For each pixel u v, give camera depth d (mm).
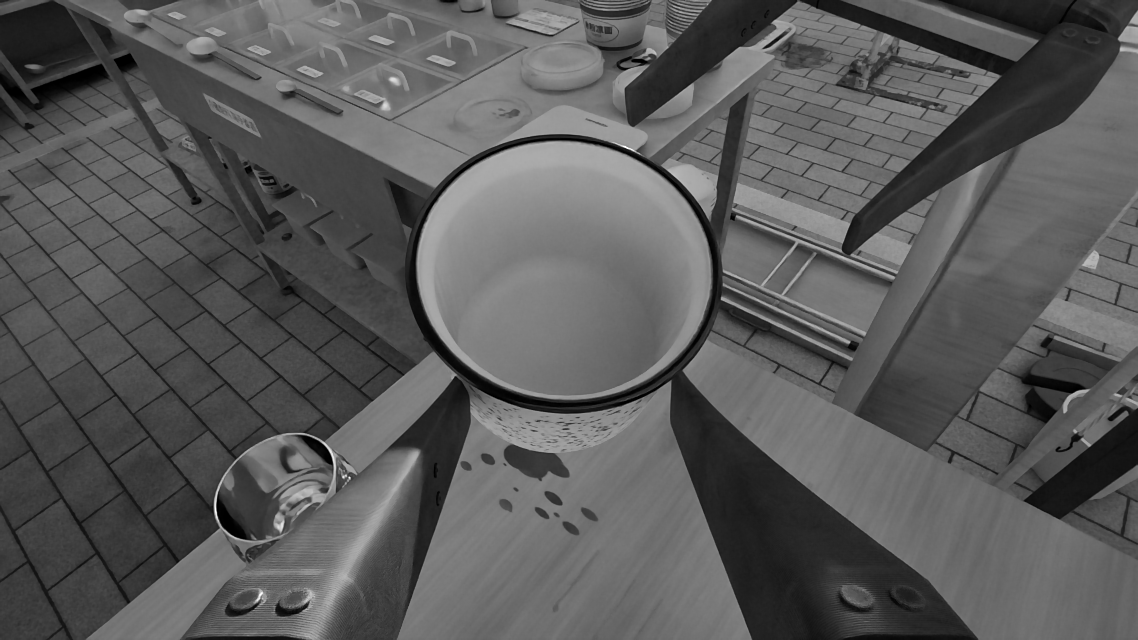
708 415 144
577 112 856
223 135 1258
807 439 444
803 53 2924
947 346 471
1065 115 203
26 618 1255
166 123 2794
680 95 854
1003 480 1240
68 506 1433
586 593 376
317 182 1068
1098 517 1275
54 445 1558
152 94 3025
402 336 1461
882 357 581
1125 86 309
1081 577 366
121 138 2716
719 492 124
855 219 181
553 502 420
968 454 1393
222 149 1624
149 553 1339
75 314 1907
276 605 80
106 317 1889
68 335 1842
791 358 1619
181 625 377
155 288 1973
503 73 1001
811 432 447
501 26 1146
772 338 1672
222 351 1758
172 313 1884
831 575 84
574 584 381
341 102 960
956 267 424
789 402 467
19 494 1463
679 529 402
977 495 406
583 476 433
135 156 2594
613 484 427
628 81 896
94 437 1569
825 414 458
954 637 74
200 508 1409
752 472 115
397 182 835
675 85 248
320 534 96
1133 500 1296
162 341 1801
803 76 2758
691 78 252
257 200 1770
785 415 459
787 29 3137
